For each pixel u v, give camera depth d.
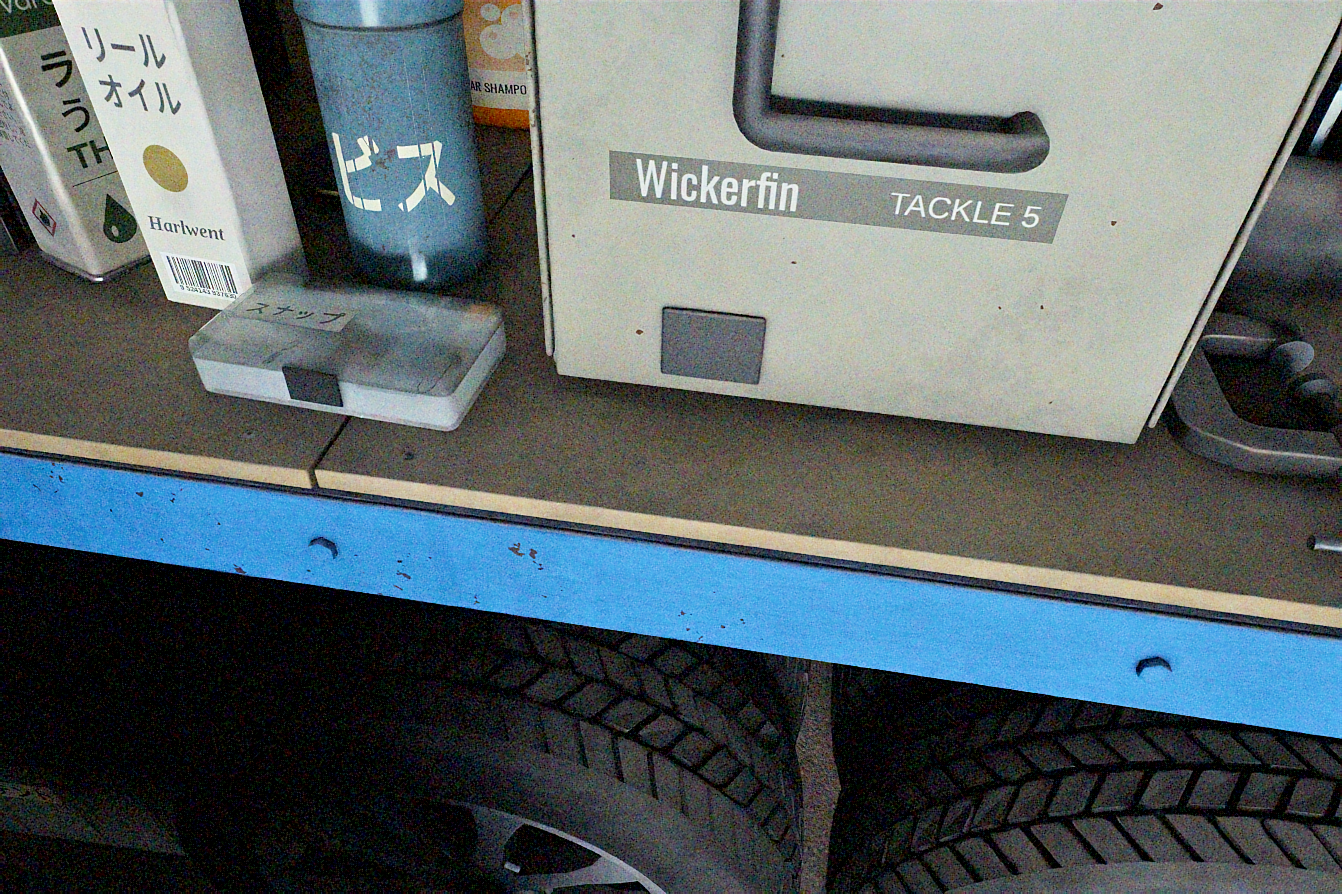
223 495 0.416
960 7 0.317
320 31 0.441
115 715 1.202
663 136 0.365
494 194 0.639
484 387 0.458
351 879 0.977
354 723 0.757
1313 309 0.552
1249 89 0.320
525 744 0.746
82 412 0.430
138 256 0.538
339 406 0.424
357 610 0.866
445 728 0.745
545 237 0.405
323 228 0.589
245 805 0.859
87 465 0.419
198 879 1.347
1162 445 0.441
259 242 0.483
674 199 0.381
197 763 0.840
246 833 0.910
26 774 1.227
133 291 0.518
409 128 0.469
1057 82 0.328
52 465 0.421
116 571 1.195
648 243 0.397
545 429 0.433
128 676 1.250
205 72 0.423
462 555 0.416
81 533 0.452
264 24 0.761
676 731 0.811
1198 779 0.743
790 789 0.927
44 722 1.179
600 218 0.393
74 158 0.486
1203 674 0.389
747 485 0.407
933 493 0.407
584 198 0.388
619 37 0.342
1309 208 0.503
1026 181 0.353
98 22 0.408
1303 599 0.365
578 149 0.374
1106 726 0.800
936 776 0.863
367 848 0.922
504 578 0.422
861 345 0.413
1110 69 0.323
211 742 0.834
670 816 0.770
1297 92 0.318
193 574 1.399
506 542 0.405
